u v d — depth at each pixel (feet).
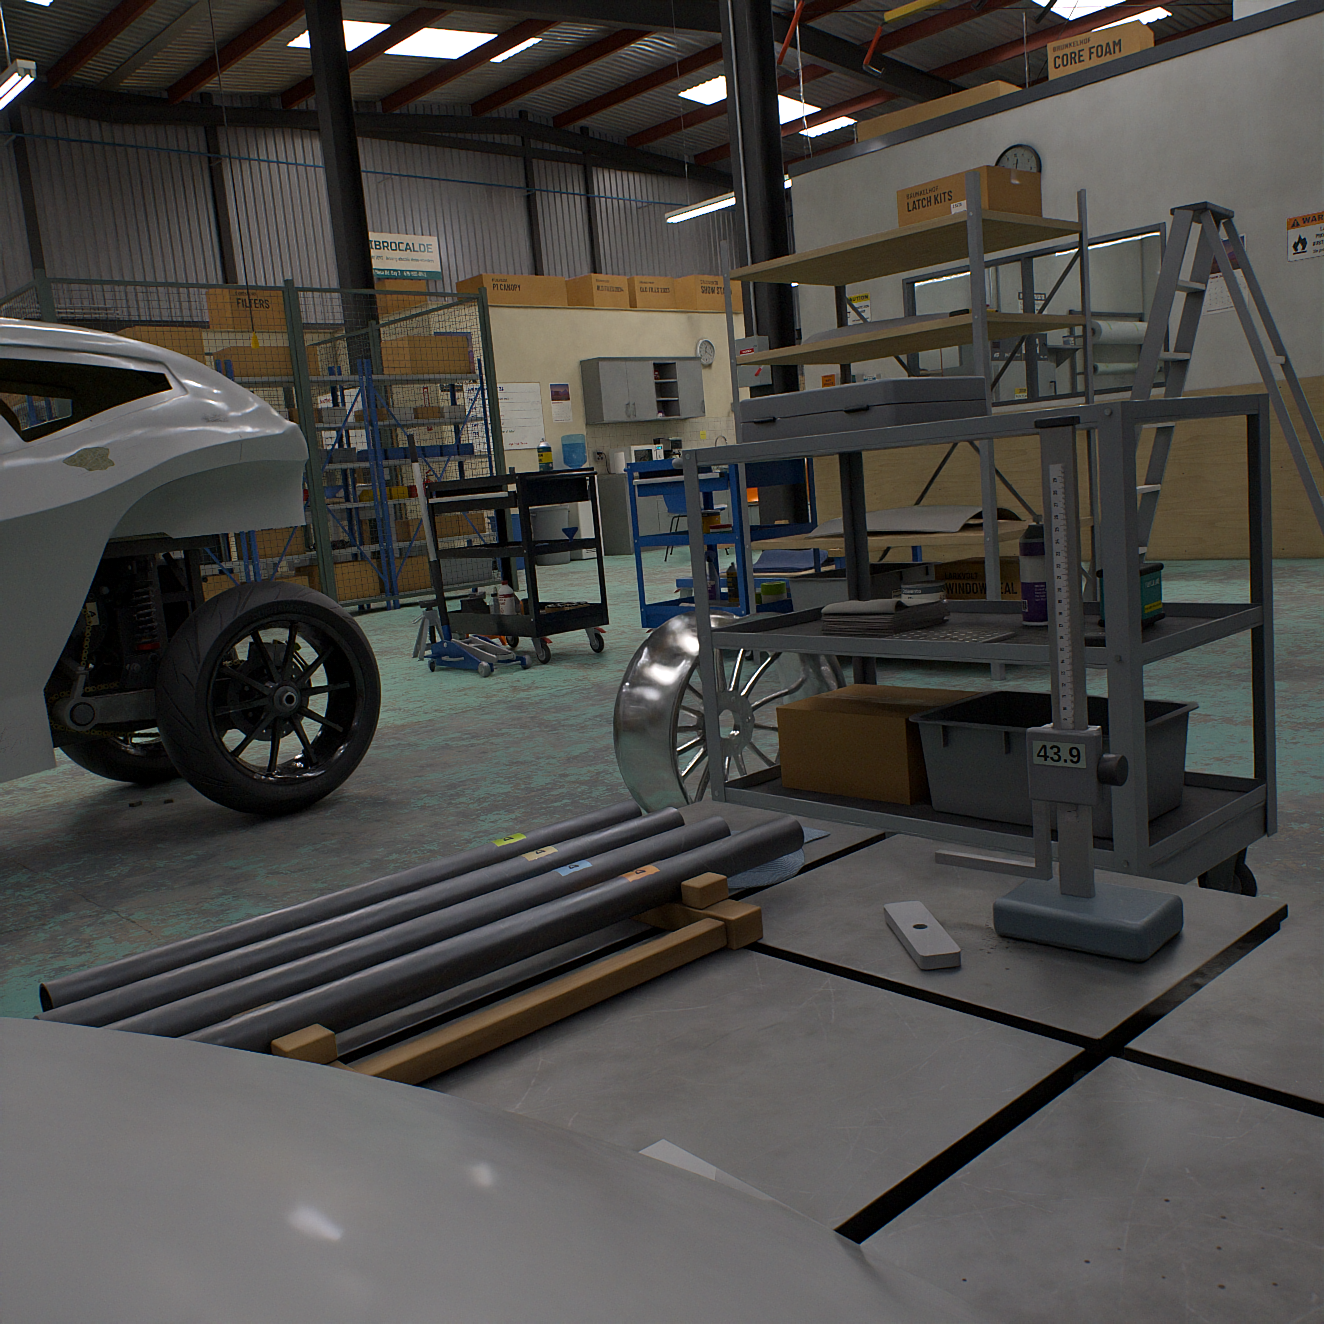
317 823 10.940
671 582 32.651
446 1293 1.010
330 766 11.463
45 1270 0.851
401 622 28.463
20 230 47.340
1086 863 3.499
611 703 15.563
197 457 10.702
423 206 58.908
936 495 30.703
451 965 3.264
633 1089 2.883
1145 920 3.323
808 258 15.754
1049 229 15.170
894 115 31.071
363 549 31.357
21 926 8.806
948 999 3.231
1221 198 24.743
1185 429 25.994
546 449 19.397
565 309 46.104
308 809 11.482
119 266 49.872
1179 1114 2.568
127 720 10.773
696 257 70.965
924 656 6.620
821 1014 3.186
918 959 3.417
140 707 10.848
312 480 30.128
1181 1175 2.357
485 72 55.062
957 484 30.216
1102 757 3.388
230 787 10.788
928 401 7.223
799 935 3.735
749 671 17.068
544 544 20.917
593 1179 1.504
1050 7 18.634
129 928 8.547
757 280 17.136
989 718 7.665
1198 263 18.377
